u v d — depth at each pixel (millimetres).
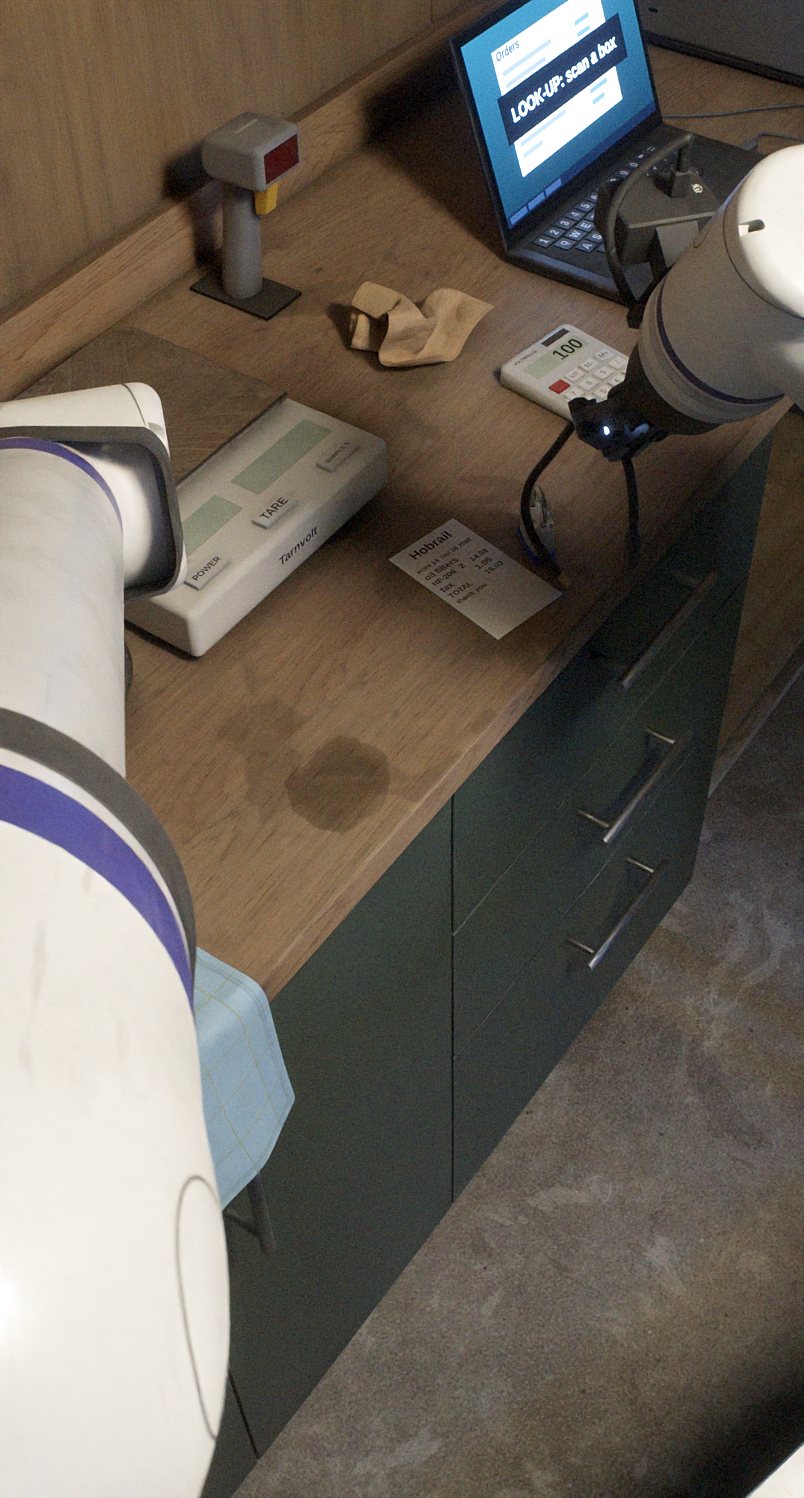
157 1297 206
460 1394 1785
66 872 278
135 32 1466
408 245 1672
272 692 1259
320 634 1299
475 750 1228
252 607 1302
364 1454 1744
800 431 2638
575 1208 1931
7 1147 201
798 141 1795
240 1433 1545
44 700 391
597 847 1671
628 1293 1857
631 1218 1919
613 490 1403
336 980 1230
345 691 1257
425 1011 1440
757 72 1890
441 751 1213
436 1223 1805
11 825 282
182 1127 240
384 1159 1534
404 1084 1482
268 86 1661
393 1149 1544
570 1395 1780
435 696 1250
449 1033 1528
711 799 2339
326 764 1208
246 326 1586
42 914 258
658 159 946
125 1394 195
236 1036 1074
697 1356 1803
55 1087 215
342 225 1703
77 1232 199
